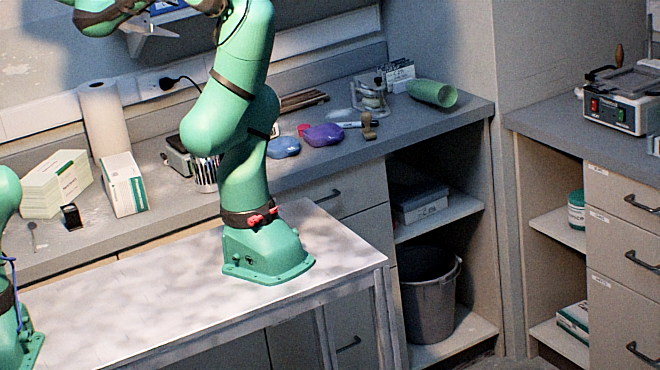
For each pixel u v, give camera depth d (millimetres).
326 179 2831
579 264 3382
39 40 2896
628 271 2790
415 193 3188
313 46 3314
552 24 3043
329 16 3328
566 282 3377
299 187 2794
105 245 2540
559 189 3231
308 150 2884
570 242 3051
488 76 3026
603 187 2770
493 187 3187
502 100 3033
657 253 2665
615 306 2887
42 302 2303
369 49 3438
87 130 2941
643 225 2678
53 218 2691
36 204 2683
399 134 2904
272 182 2730
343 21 3343
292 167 2791
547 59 3074
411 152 3516
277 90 3307
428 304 3263
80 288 2340
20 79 2902
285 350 2936
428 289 3234
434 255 3427
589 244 2901
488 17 2935
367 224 2949
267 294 2206
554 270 3331
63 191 2739
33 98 2936
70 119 2979
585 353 3193
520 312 3343
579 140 2805
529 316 3336
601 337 2989
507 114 3042
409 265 3449
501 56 2981
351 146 2870
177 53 3117
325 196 2846
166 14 2833
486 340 3417
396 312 3106
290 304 2201
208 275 2316
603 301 2927
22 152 2949
